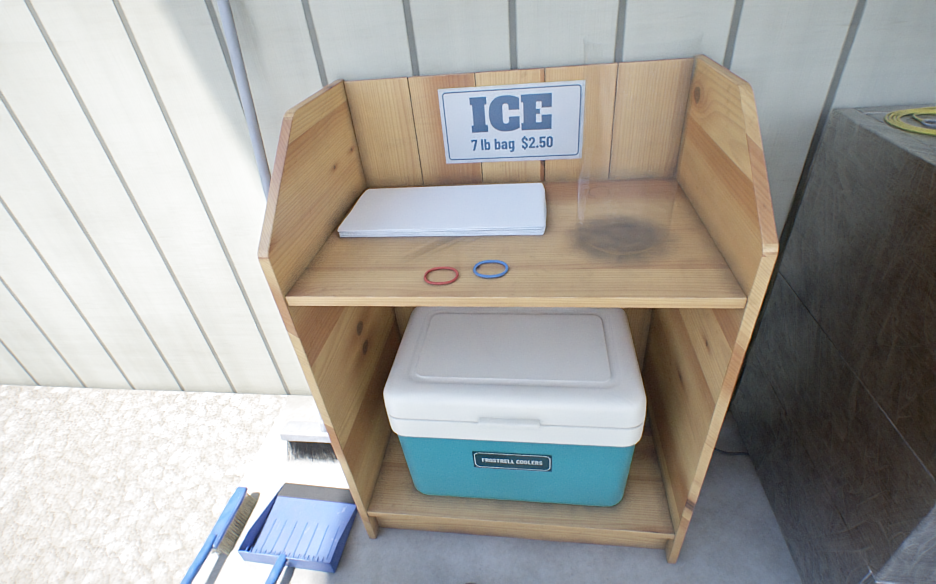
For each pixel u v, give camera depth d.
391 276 0.791
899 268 0.715
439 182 1.100
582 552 1.127
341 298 0.756
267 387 1.629
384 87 0.992
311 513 1.263
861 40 0.856
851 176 0.825
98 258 1.383
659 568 1.084
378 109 1.020
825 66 0.886
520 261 0.796
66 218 1.312
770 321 1.117
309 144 0.852
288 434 1.354
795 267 1.007
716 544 1.116
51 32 1.024
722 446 1.328
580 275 0.746
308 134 0.848
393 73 0.987
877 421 0.762
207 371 1.618
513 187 1.012
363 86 0.996
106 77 1.067
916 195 0.682
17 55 1.063
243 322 1.462
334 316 0.954
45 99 1.115
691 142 0.914
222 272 1.356
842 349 0.850
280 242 0.757
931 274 0.656
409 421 0.971
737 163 0.700
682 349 0.973
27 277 1.463
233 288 1.386
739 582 1.047
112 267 1.396
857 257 0.810
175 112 1.095
